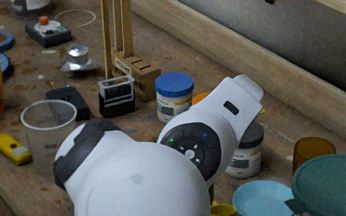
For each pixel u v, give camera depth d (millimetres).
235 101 929
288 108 1623
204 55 1846
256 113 929
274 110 1616
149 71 1621
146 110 1615
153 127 1555
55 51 1863
